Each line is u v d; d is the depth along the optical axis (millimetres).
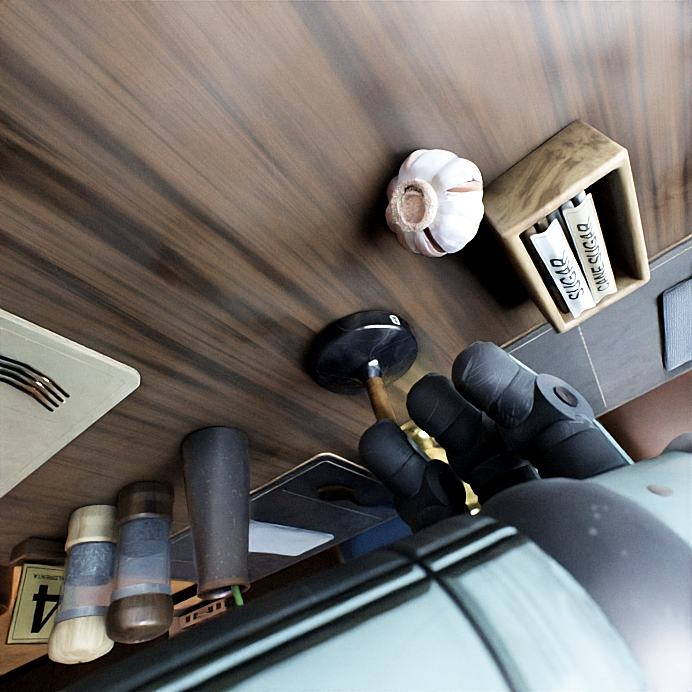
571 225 228
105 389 292
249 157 204
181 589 3236
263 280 261
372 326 292
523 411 88
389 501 587
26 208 195
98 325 257
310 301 284
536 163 230
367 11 169
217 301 265
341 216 241
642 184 273
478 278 304
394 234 258
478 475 99
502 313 341
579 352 406
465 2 174
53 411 296
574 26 191
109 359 277
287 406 368
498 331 358
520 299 333
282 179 216
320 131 202
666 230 312
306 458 447
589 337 390
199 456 346
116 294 243
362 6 168
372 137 210
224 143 196
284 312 285
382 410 287
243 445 369
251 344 301
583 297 275
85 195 198
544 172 224
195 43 164
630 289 286
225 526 315
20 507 392
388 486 110
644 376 485
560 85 211
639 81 218
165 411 334
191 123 186
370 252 265
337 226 245
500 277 309
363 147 213
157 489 406
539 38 192
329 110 196
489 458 99
